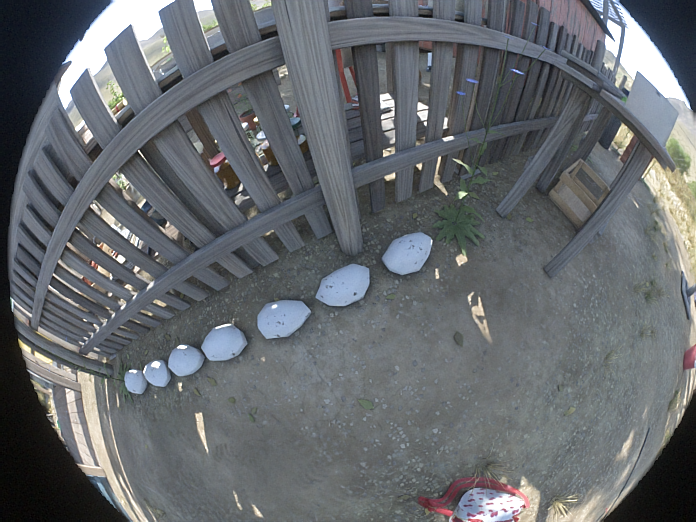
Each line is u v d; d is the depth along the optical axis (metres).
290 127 0.462
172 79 0.226
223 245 0.608
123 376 0.599
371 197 0.831
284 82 2.246
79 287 0.297
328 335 0.732
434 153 0.736
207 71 0.237
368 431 0.559
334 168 0.486
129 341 0.669
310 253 0.898
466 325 0.701
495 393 0.567
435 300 0.758
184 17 0.119
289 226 0.740
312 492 0.434
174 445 0.466
